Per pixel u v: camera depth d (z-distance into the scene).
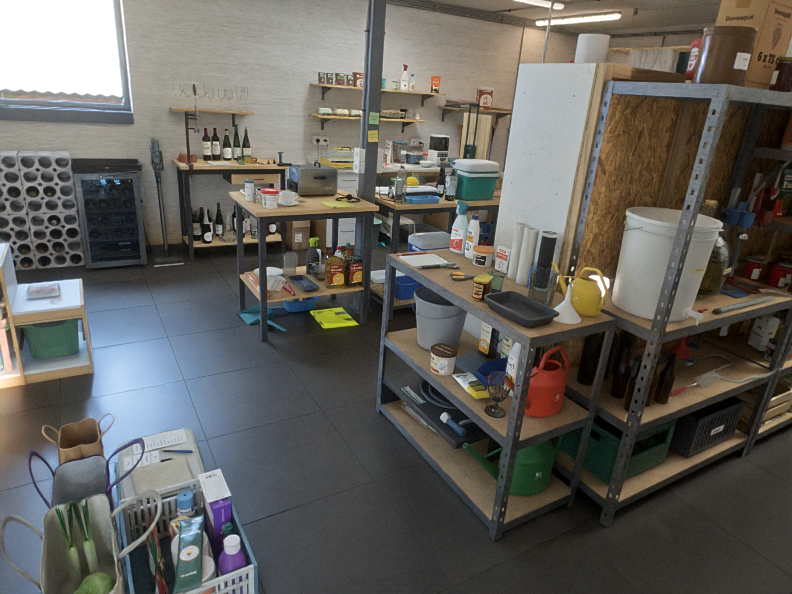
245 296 4.276
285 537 2.039
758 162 2.763
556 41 6.783
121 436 2.530
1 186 4.192
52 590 1.676
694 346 2.764
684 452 2.489
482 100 6.276
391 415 2.734
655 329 1.930
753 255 3.069
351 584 1.867
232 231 5.492
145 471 2.080
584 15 5.832
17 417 2.607
